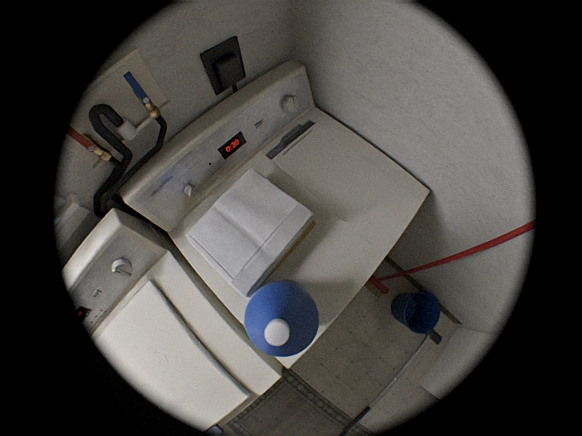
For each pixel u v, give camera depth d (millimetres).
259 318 297
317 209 613
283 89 618
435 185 626
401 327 1267
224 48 440
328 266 555
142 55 314
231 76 498
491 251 589
